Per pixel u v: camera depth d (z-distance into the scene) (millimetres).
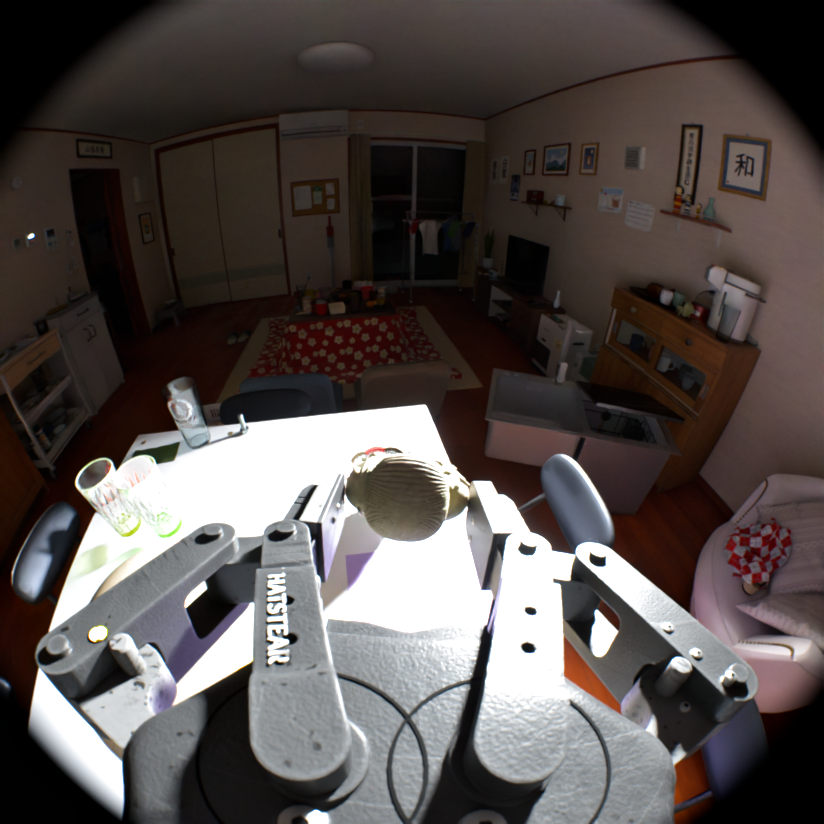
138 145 2390
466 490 129
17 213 1078
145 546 496
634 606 58
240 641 217
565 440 1279
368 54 1499
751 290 949
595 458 1298
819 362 780
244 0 698
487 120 3275
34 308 1476
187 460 692
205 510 582
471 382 2383
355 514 600
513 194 3179
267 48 1278
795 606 455
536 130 2456
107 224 3307
